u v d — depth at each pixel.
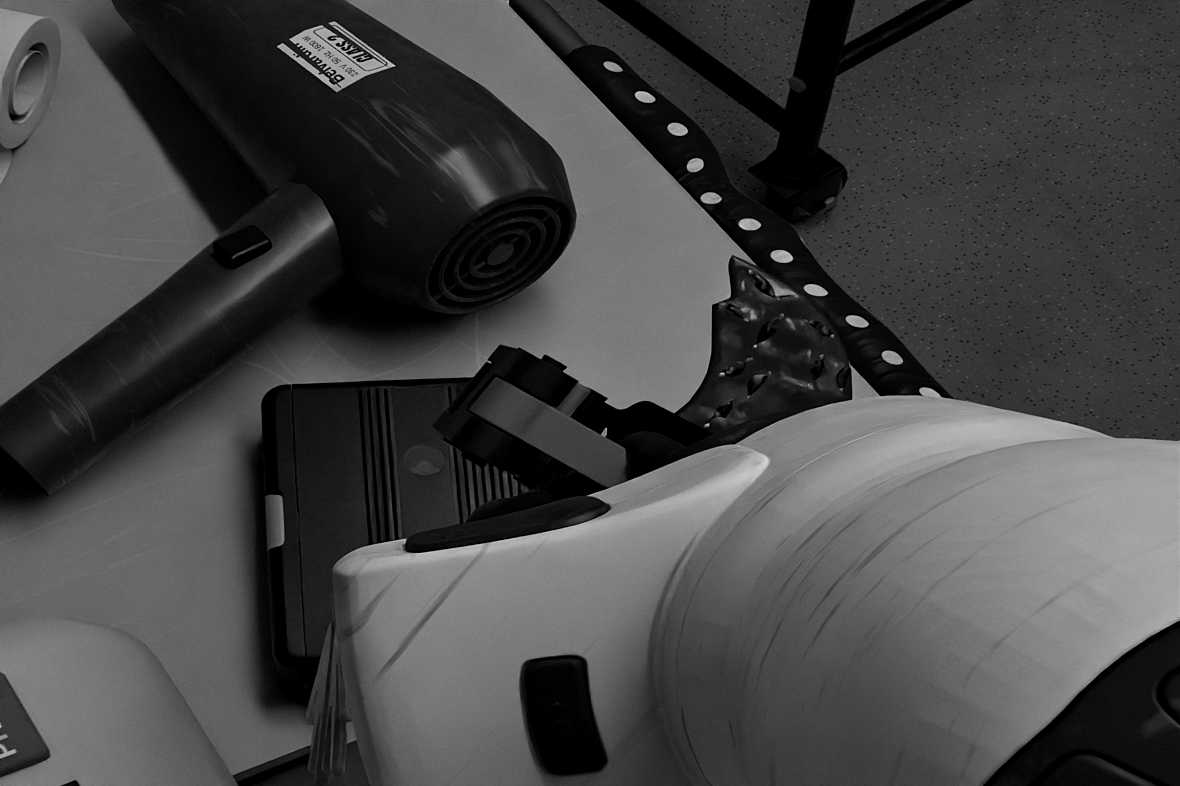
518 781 0.396
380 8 0.965
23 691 0.643
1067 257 2.022
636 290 0.893
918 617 0.290
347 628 0.400
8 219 0.897
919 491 0.328
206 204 0.906
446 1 0.969
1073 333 1.978
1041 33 2.163
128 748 0.642
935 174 2.064
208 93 0.879
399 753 0.399
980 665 0.272
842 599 0.312
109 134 0.922
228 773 0.671
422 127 0.825
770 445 0.405
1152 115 2.115
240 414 0.854
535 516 0.413
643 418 0.530
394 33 0.876
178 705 0.677
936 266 2.009
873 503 0.337
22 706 0.637
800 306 0.597
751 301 0.595
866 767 0.285
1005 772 0.263
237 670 0.798
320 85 0.844
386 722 0.398
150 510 0.831
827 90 1.851
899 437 0.372
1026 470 0.316
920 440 0.370
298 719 0.790
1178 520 0.279
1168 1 2.195
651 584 0.390
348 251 0.834
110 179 0.910
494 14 0.966
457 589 0.394
